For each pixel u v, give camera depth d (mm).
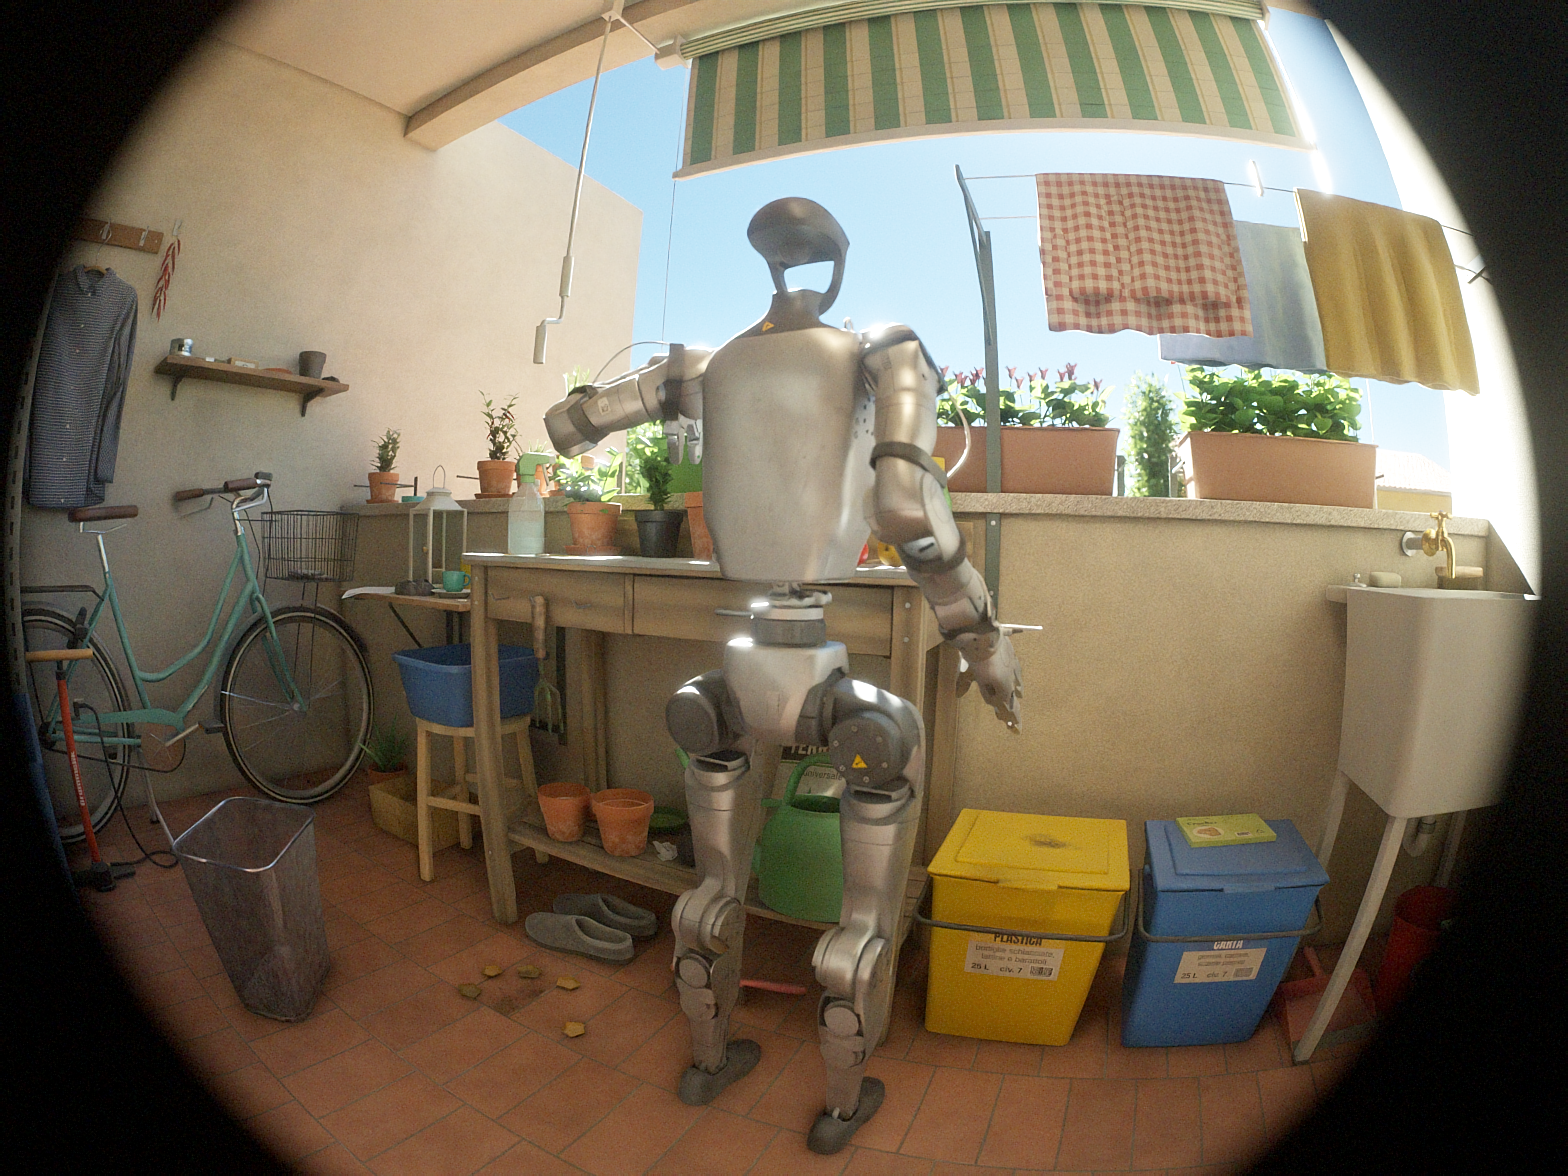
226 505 1876
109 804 1151
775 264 904
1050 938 956
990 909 1042
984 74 1596
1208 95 1323
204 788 1730
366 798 2070
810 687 801
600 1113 836
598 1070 954
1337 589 1038
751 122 1899
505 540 1982
